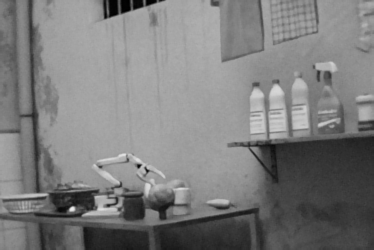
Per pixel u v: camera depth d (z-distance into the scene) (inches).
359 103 88.39
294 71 102.39
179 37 120.36
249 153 109.10
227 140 112.49
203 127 116.42
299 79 97.01
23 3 153.98
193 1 117.72
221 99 113.34
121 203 106.74
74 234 144.70
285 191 103.91
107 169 135.77
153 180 119.40
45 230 153.12
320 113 93.25
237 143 100.68
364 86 93.47
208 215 99.01
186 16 119.02
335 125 91.52
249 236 109.22
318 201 99.43
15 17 159.77
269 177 106.17
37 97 154.52
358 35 93.97
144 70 127.24
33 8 155.86
